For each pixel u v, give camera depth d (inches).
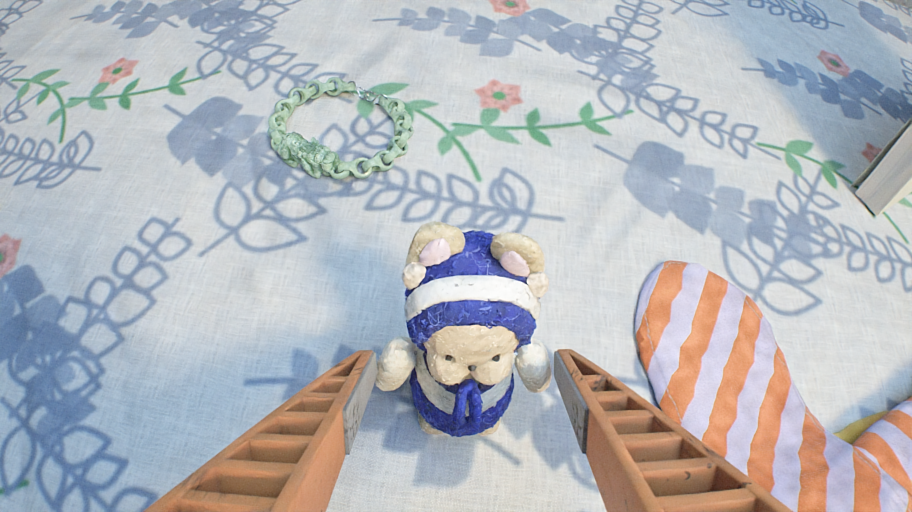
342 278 9.46
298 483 3.63
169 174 10.69
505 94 12.23
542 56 13.09
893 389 8.43
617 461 3.94
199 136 11.30
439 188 10.63
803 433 7.61
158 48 13.13
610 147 11.42
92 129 11.44
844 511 6.11
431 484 7.61
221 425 7.94
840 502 6.21
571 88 12.44
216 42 13.22
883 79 13.77
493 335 5.16
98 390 8.10
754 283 9.64
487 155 11.15
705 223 10.38
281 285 9.34
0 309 8.79
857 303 9.44
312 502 3.87
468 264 5.10
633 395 5.16
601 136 11.59
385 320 9.04
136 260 9.52
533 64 12.89
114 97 12.06
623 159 11.24
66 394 8.01
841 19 15.52
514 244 4.76
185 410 8.03
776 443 7.55
